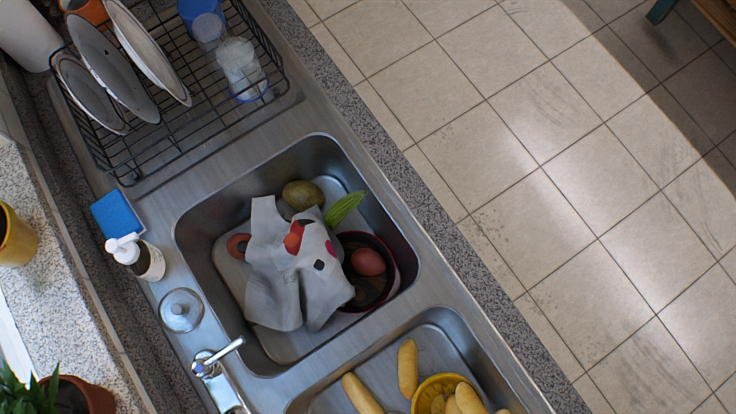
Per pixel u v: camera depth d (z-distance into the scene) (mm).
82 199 985
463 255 944
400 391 1053
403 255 1042
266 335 1090
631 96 2054
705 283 1822
